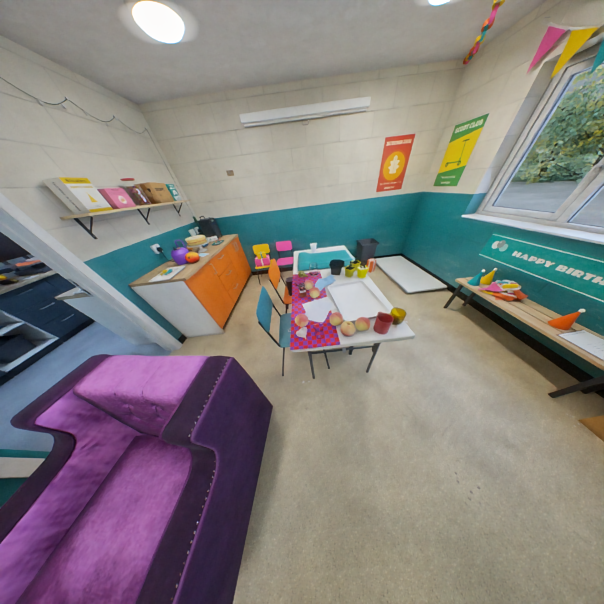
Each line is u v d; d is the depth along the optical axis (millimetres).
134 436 815
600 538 647
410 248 2757
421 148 2005
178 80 1366
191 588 408
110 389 596
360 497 812
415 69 1586
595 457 826
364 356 1459
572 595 566
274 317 2034
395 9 1004
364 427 1043
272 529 760
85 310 1448
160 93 1496
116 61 1104
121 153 1405
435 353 1408
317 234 2661
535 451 871
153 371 634
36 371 1709
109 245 1241
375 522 746
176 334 1761
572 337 988
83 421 644
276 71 1418
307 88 1622
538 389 1103
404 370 1316
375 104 1728
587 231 1092
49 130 989
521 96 1233
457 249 1912
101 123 1277
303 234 2645
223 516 546
